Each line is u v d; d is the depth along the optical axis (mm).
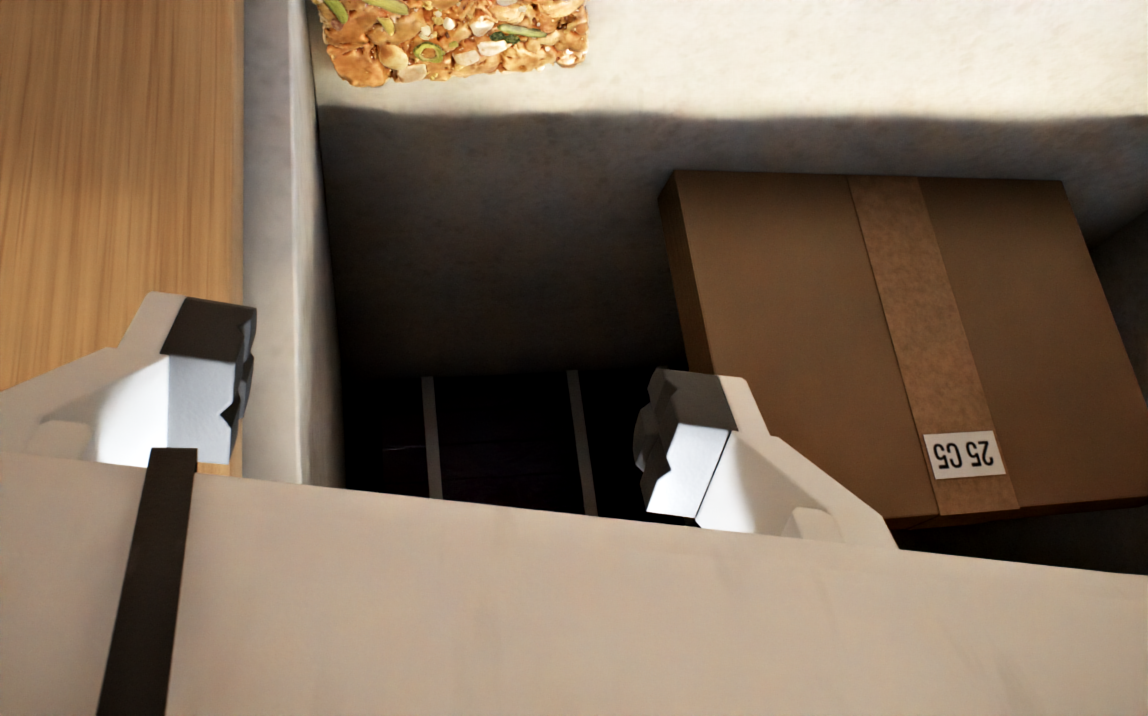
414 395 636
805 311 429
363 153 400
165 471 93
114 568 83
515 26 324
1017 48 394
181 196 187
